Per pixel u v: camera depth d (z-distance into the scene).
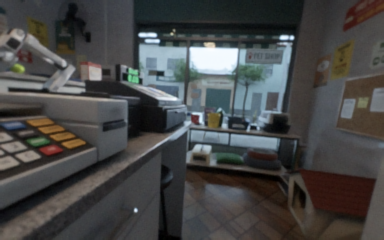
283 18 2.375
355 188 1.195
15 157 0.174
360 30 1.628
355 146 1.560
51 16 2.843
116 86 0.589
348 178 1.265
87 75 0.893
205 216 1.392
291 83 2.475
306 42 2.337
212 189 1.833
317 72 2.301
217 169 2.396
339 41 1.915
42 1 2.692
